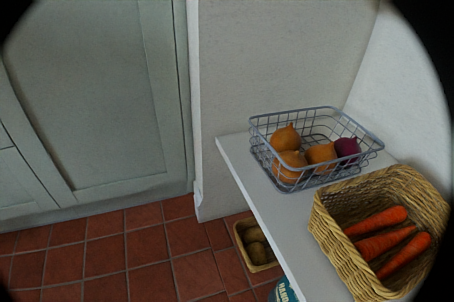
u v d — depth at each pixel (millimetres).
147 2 405
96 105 523
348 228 342
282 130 480
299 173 403
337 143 465
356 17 453
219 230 824
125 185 724
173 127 629
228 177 708
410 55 412
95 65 461
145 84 528
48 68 429
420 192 349
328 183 448
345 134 589
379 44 484
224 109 525
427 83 391
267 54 461
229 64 452
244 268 718
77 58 438
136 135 618
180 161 727
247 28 410
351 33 480
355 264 260
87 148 594
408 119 461
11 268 662
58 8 361
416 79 416
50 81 448
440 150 394
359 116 603
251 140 558
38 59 409
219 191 745
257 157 508
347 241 259
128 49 462
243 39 424
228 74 467
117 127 582
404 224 362
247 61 459
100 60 458
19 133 490
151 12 420
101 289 649
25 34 365
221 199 781
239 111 543
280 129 486
